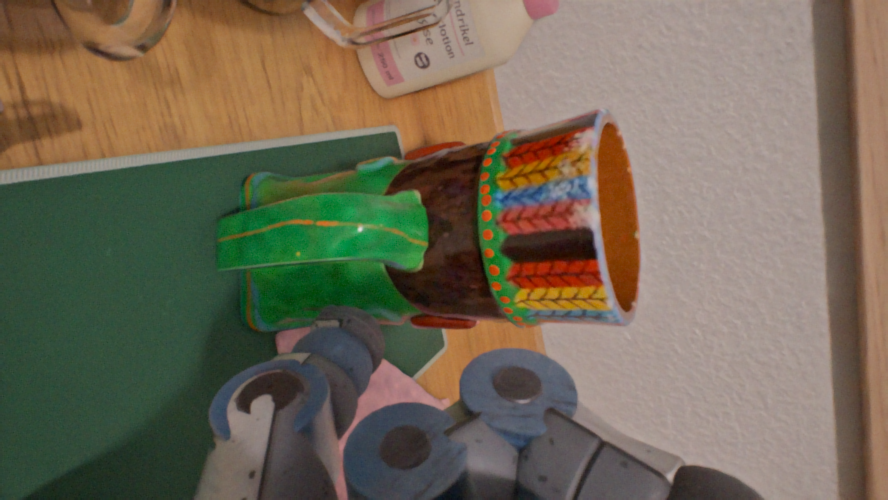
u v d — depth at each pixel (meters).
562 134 0.156
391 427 0.084
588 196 0.138
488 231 0.159
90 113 0.194
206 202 0.230
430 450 0.080
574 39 0.361
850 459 0.349
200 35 0.239
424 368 0.376
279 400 0.105
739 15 0.309
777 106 0.313
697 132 0.339
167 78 0.223
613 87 0.358
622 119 0.361
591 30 0.354
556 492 0.077
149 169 0.209
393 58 0.328
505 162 0.164
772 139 0.319
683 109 0.339
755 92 0.316
